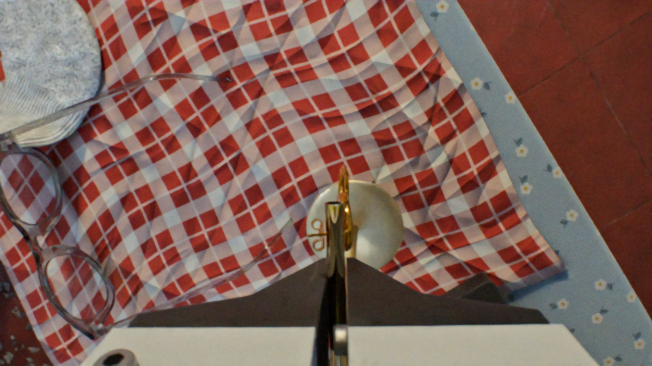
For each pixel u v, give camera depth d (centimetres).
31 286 29.0
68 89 25.8
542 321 7.1
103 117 26.8
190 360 6.2
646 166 106.3
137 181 27.3
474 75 24.6
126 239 27.9
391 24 24.4
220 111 26.1
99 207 27.8
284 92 25.6
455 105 24.9
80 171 27.4
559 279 26.1
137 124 26.7
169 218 27.5
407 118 25.2
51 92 26.0
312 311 7.8
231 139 26.3
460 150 25.2
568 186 25.3
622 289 25.9
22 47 25.6
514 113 24.8
